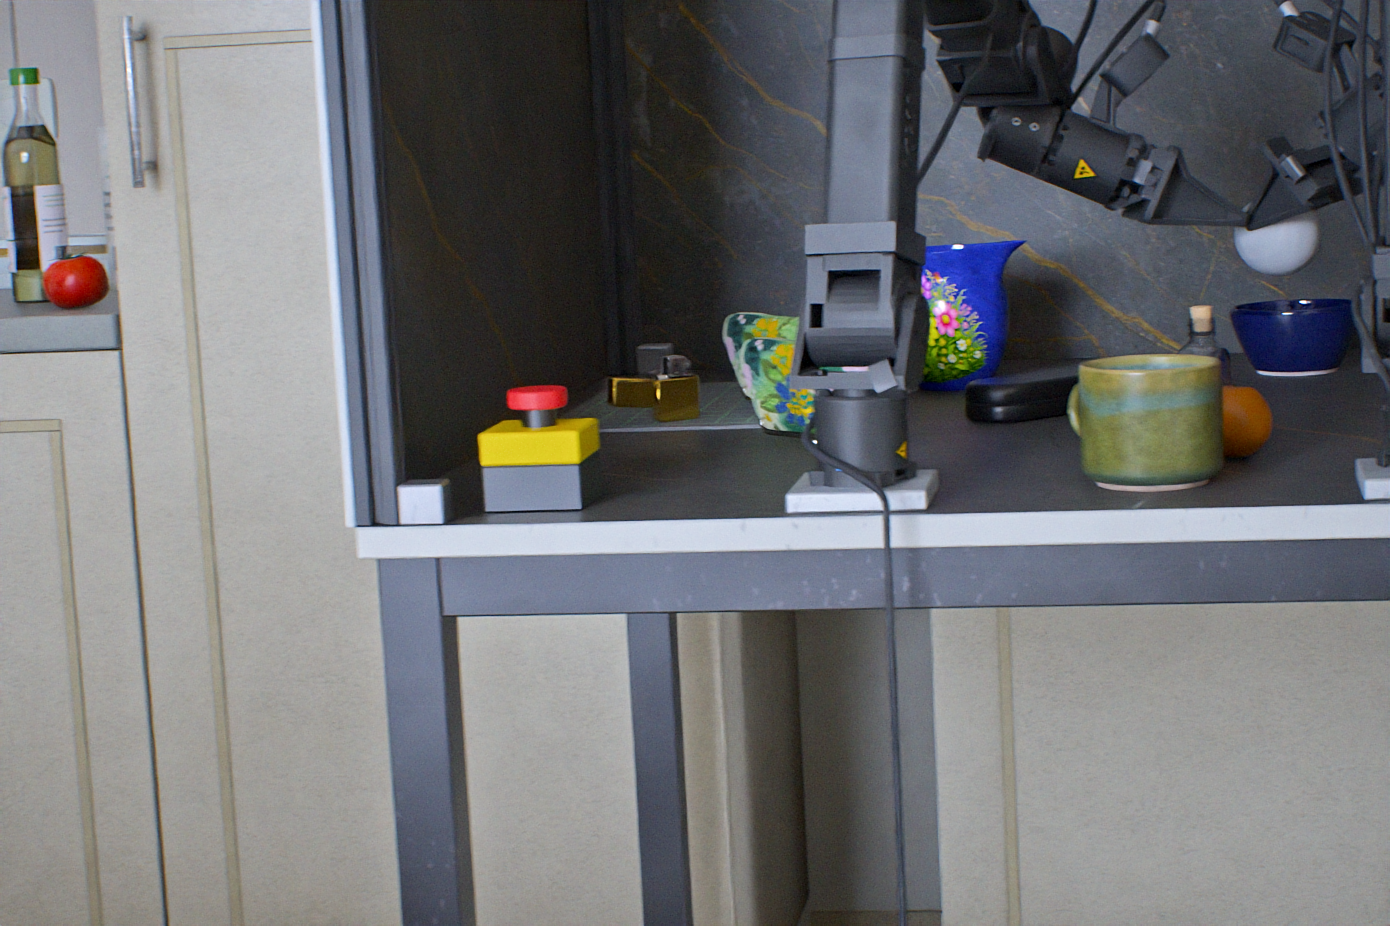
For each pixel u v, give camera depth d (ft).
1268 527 5.879
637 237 8.910
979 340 7.991
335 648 9.554
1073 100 7.321
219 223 9.396
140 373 9.515
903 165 6.167
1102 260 8.685
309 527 9.505
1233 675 9.425
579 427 6.304
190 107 9.352
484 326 7.375
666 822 9.002
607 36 8.756
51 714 9.746
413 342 6.701
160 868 9.775
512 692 9.482
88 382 9.548
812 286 6.159
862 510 6.055
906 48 6.161
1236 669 9.420
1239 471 6.356
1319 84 8.502
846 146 6.177
